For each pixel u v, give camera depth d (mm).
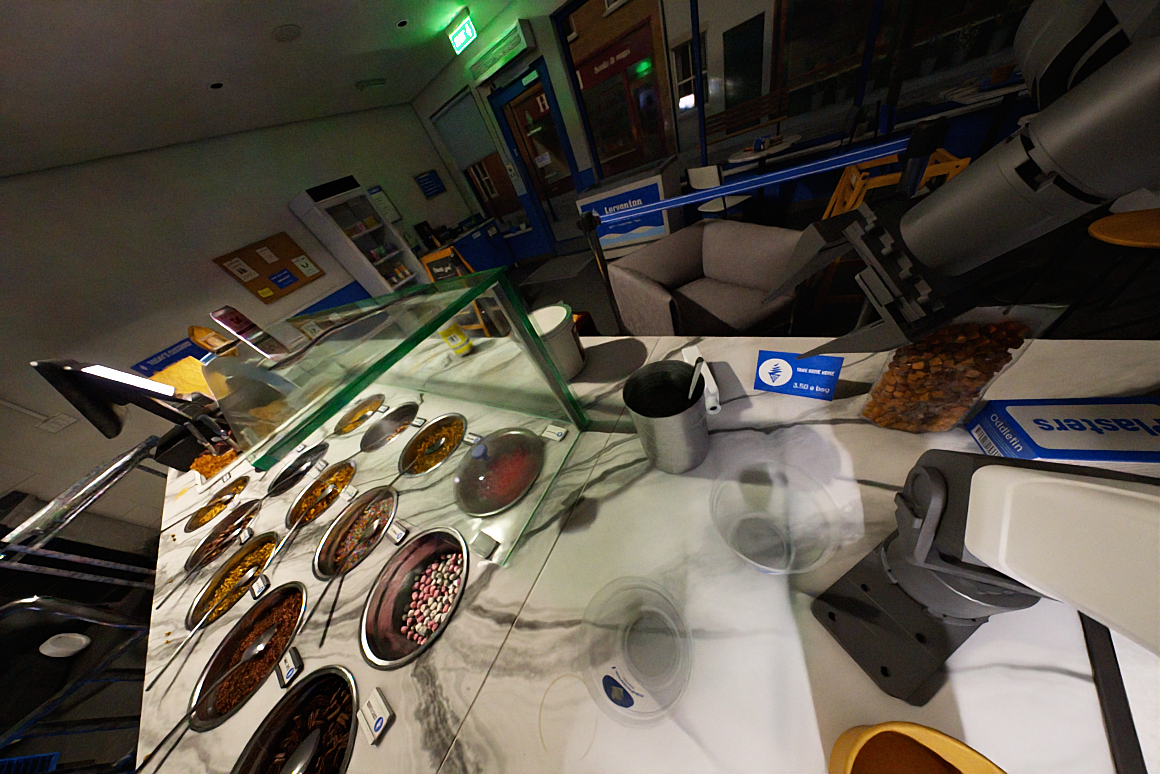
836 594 234
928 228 163
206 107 2116
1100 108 105
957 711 180
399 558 430
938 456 179
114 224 2154
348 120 3300
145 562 2135
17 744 1459
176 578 577
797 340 466
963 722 176
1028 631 192
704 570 288
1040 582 115
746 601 259
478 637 311
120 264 2199
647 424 307
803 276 244
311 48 2068
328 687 339
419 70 3126
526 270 4836
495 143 3775
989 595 169
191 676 394
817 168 1070
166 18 1395
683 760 205
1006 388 307
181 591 541
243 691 371
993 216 140
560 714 245
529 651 287
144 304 2316
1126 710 158
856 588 232
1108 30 114
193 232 2483
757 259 1277
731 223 1413
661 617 272
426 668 305
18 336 1896
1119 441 212
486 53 2980
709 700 222
